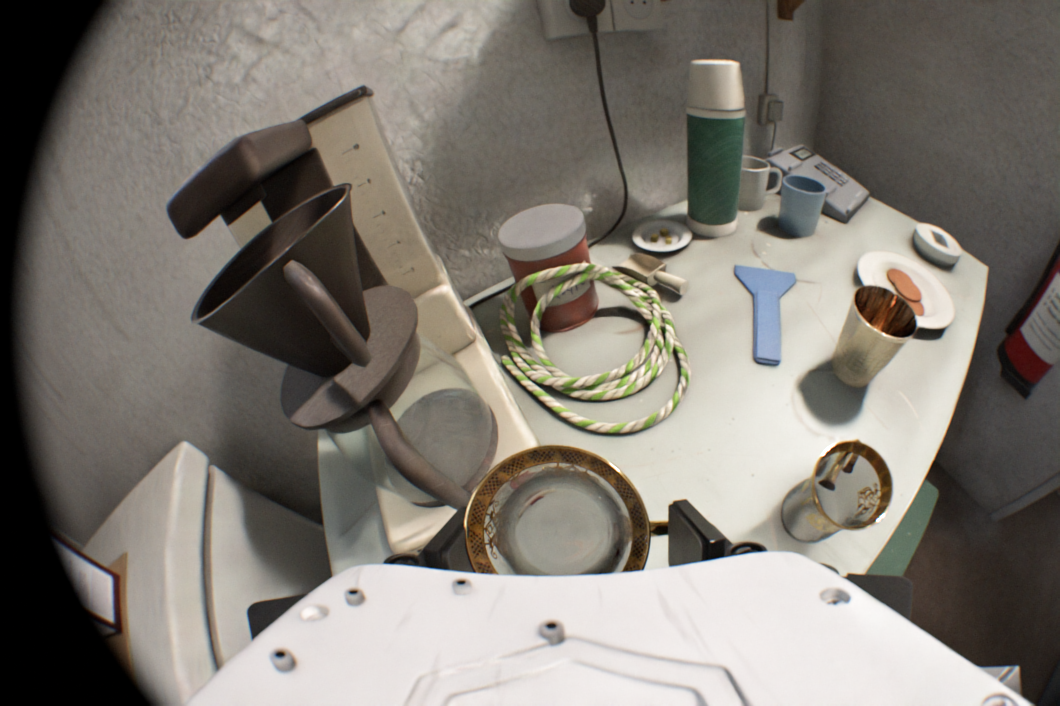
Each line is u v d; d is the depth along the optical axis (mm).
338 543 226
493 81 334
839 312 374
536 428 319
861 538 193
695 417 308
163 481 131
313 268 111
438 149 348
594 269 360
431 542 75
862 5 415
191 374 234
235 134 176
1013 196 343
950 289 370
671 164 566
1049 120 178
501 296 474
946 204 520
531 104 379
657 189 583
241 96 158
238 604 129
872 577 52
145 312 150
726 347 362
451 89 313
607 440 302
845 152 713
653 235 514
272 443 378
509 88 350
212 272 222
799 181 492
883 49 451
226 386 286
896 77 469
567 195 493
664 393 331
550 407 327
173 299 185
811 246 479
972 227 476
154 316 164
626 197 497
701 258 482
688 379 329
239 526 216
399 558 67
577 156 462
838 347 301
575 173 478
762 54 512
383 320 185
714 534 83
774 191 569
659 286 448
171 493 125
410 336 171
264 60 154
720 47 460
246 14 103
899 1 332
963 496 629
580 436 308
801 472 250
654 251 507
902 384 285
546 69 358
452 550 76
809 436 272
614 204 551
